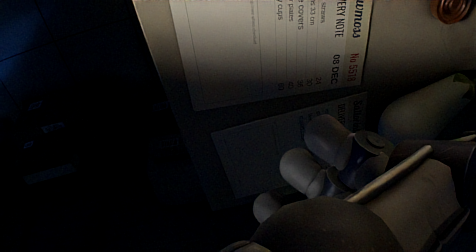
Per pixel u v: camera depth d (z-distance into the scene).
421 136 0.385
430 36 0.377
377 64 0.394
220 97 0.387
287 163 0.120
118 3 1.133
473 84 0.401
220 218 1.287
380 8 0.342
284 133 0.444
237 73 0.368
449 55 0.402
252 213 1.282
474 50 0.402
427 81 0.428
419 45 0.384
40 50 1.184
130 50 1.272
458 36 0.382
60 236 1.313
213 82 0.371
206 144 0.438
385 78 0.412
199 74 0.361
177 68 0.354
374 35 0.365
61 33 1.160
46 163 1.108
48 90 1.313
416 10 0.349
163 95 1.446
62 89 1.319
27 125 1.173
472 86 0.392
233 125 0.423
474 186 0.051
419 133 0.383
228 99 0.391
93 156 1.312
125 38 1.233
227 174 0.481
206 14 0.315
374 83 0.415
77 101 1.226
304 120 0.434
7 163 1.540
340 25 0.347
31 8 1.064
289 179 0.121
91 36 1.197
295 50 0.360
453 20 0.350
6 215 1.433
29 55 1.186
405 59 0.396
